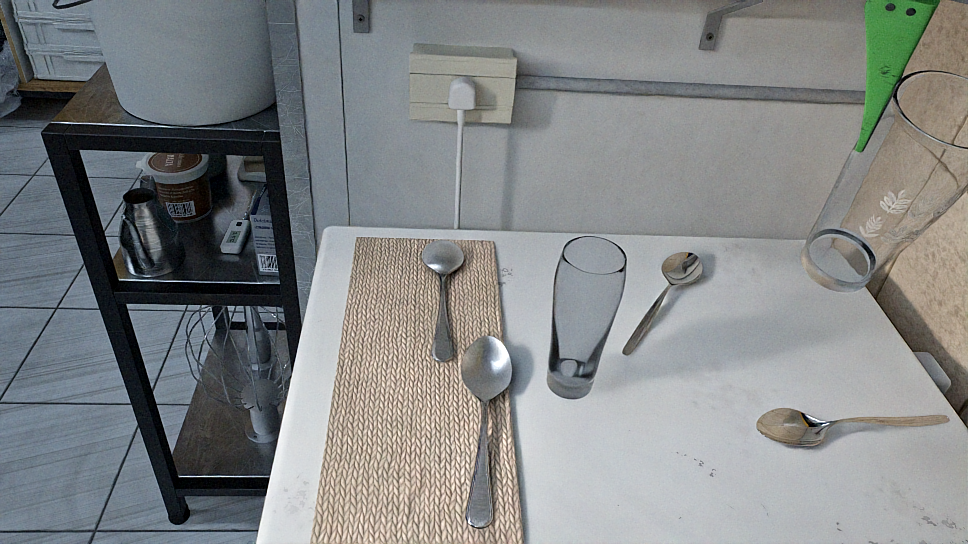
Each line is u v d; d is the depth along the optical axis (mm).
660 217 1081
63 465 1624
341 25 883
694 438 661
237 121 1042
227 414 1622
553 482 613
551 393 692
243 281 1193
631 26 902
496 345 712
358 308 761
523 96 952
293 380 686
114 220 2351
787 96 946
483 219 1067
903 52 400
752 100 972
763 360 748
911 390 729
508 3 877
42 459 1632
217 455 1535
